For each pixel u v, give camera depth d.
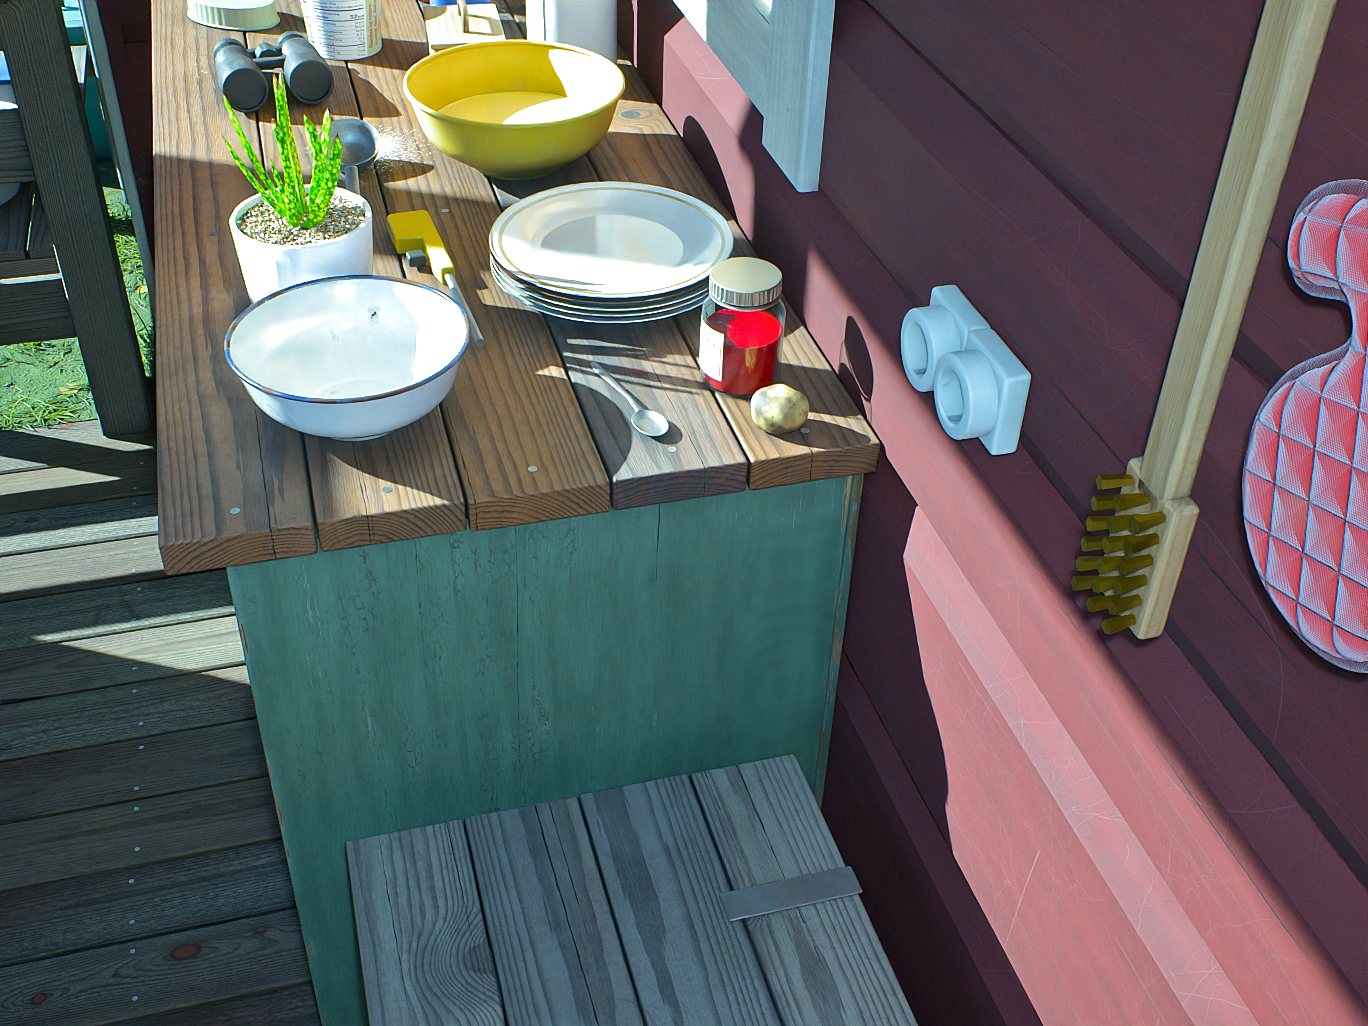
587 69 1.767
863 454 1.319
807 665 1.499
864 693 1.519
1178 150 0.830
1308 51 0.627
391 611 1.309
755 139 1.571
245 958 1.931
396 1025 1.218
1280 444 0.661
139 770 2.175
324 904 1.518
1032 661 1.097
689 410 1.348
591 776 1.511
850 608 1.471
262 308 1.323
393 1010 1.229
